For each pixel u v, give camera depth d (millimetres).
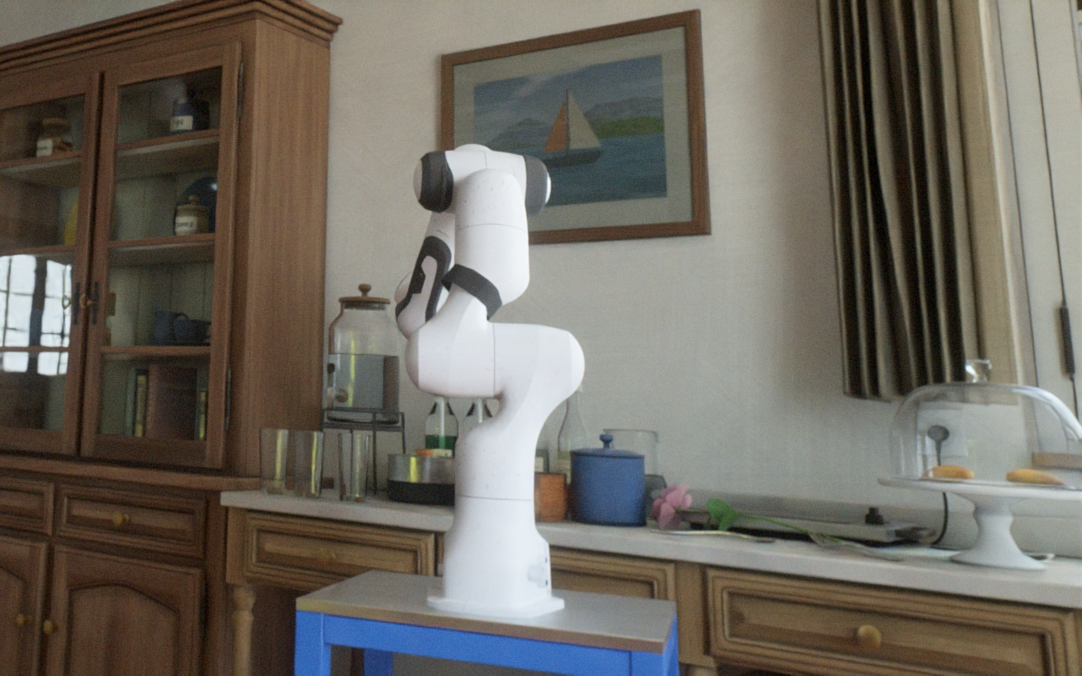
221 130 2942
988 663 1588
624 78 2628
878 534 1916
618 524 2100
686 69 2539
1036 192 2170
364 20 3149
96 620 2807
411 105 2998
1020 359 2056
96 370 3073
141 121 3612
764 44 2446
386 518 2221
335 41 3201
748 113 2441
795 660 1736
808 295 2300
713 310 2413
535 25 2807
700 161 2470
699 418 2390
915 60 2178
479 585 1590
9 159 3665
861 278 2139
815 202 2323
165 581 2688
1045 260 2141
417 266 2169
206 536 2661
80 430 3100
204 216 3092
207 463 2768
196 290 3330
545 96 2748
